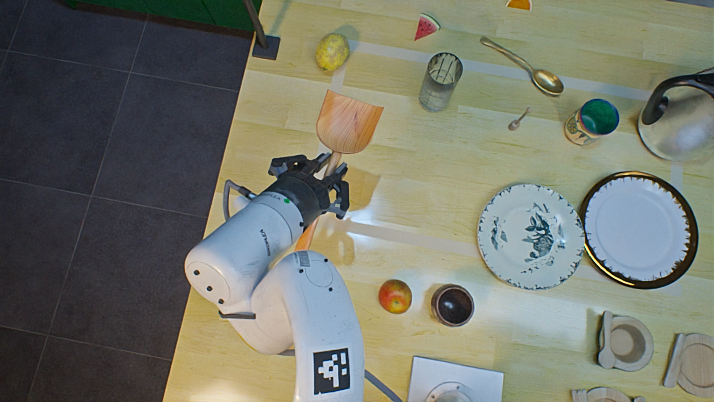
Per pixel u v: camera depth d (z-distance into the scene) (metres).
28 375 1.707
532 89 1.034
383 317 0.932
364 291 0.943
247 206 0.493
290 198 0.512
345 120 0.665
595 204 0.957
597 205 0.958
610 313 0.896
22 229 1.820
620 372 0.910
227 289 0.420
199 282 0.432
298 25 1.068
